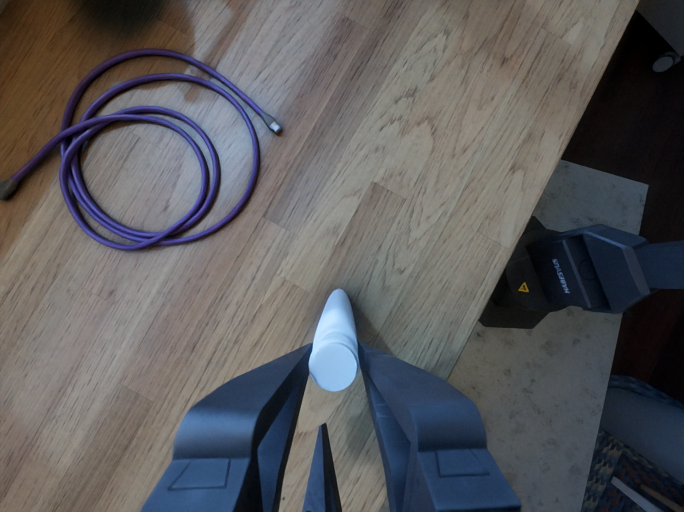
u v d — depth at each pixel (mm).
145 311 236
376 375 98
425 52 256
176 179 242
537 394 411
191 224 237
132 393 232
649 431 843
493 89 256
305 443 235
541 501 404
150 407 232
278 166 246
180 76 242
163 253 238
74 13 246
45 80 242
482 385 409
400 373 87
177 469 54
